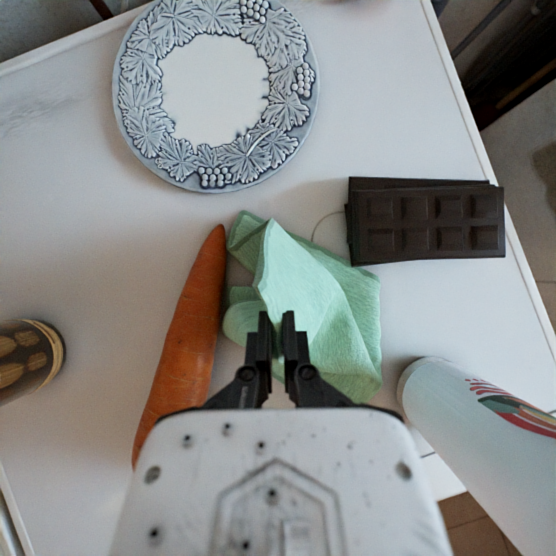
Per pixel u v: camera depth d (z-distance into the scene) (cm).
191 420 11.6
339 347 29.0
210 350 28.8
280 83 30.4
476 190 27.2
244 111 30.8
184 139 31.0
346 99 31.6
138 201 32.4
